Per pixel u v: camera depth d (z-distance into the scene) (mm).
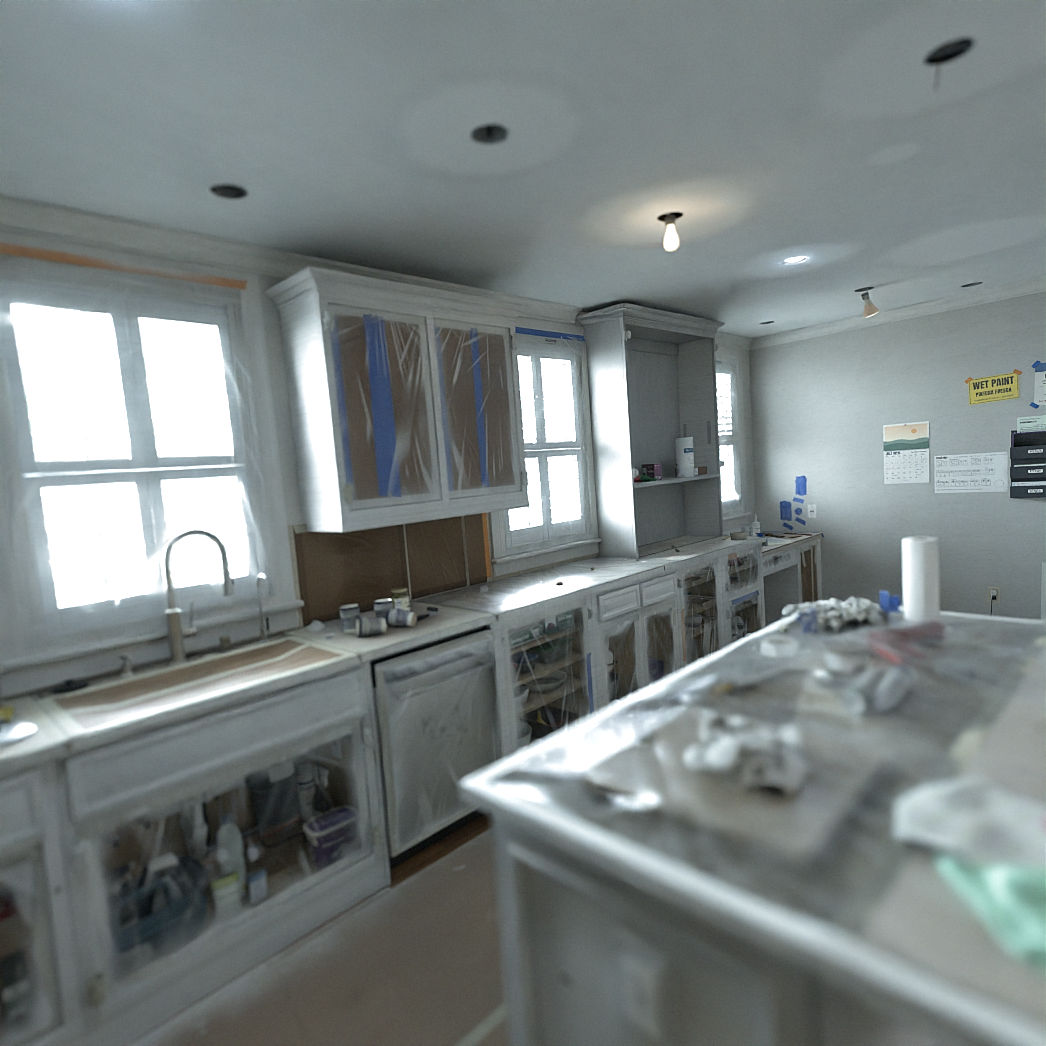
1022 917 844
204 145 1867
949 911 884
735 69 1694
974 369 4711
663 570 3741
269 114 1733
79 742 1769
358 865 2407
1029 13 1595
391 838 2479
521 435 3369
